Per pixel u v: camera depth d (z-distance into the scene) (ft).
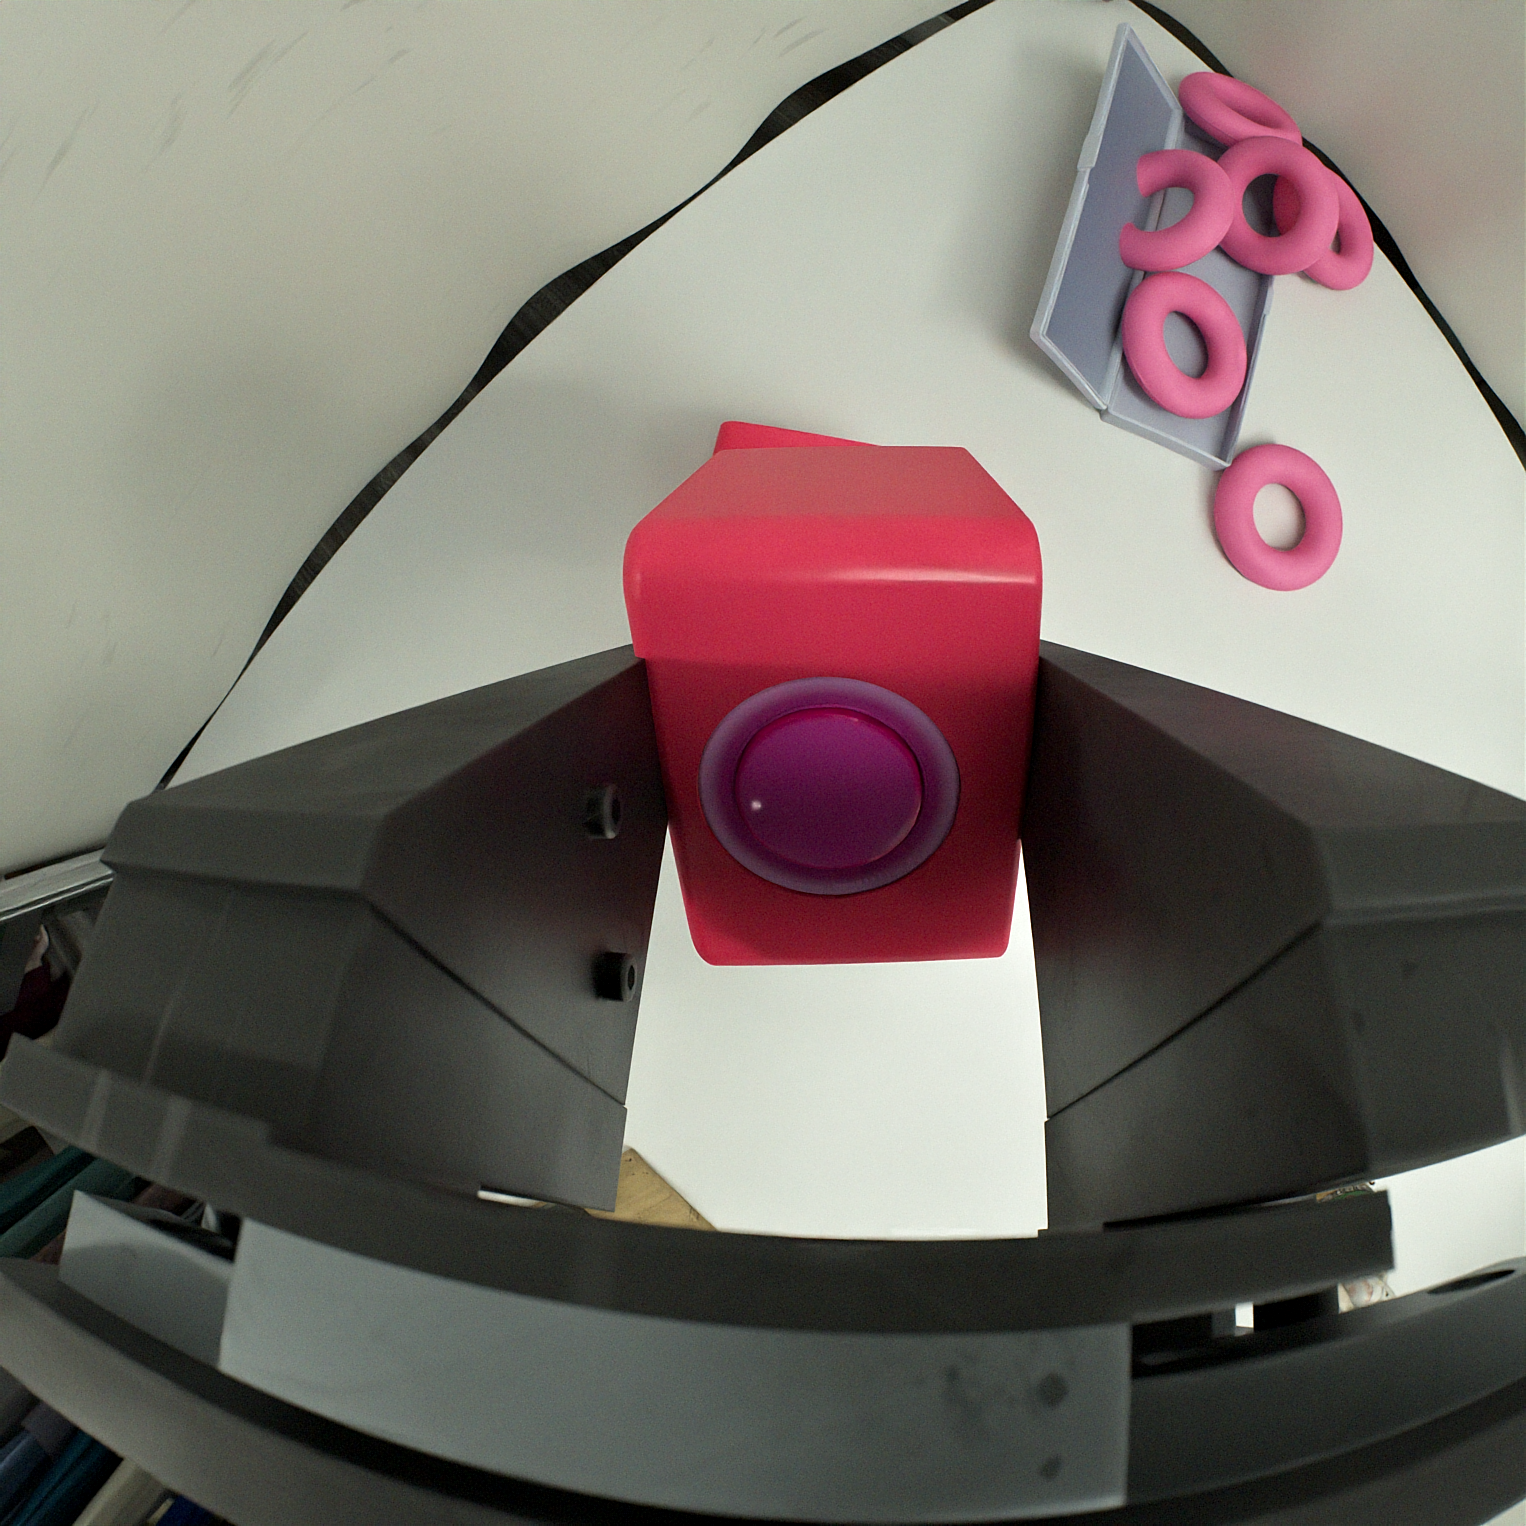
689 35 0.772
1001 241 1.065
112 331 0.594
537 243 1.050
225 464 0.944
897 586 0.307
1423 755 1.086
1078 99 0.991
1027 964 1.247
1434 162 0.716
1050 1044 0.290
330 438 1.082
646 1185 1.388
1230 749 0.173
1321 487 0.994
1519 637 1.015
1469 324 0.892
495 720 0.223
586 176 0.935
